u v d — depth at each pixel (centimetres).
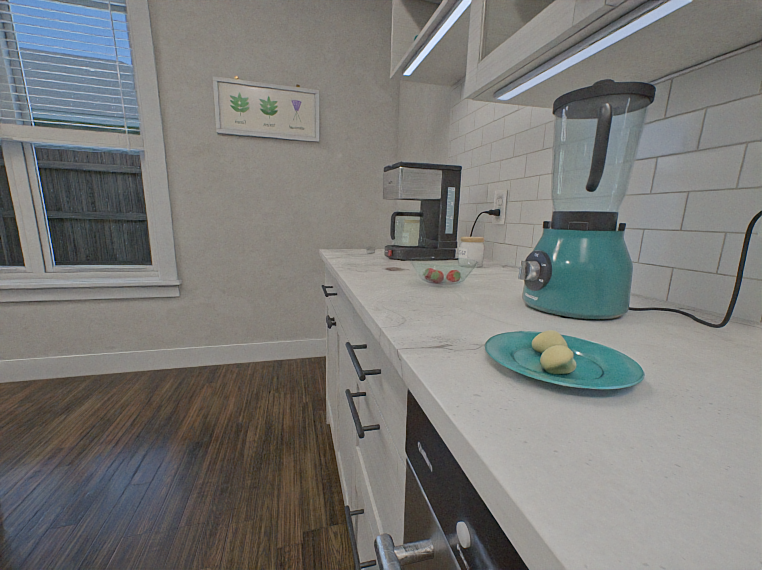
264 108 227.6
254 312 252.7
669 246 73.3
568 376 37.1
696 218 68.5
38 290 216.8
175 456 158.3
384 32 237.5
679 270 71.5
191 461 155.3
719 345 49.7
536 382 36.9
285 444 167.4
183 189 226.4
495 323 56.9
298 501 135.0
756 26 55.2
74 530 122.4
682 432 29.0
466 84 87.6
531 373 35.7
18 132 203.1
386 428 61.6
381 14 234.9
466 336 50.4
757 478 24.2
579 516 20.5
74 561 112.1
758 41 59.7
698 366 42.3
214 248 237.7
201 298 242.0
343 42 232.5
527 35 65.4
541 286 61.9
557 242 61.0
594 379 35.6
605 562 17.9
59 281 220.2
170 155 221.0
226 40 216.5
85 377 230.1
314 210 248.9
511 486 22.6
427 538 40.2
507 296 76.7
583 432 28.5
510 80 76.4
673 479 23.8
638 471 24.4
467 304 68.8
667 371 40.6
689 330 56.0
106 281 225.5
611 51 63.0
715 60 65.3
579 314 58.9
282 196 241.8
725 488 23.2
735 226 62.7
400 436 53.3
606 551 18.5
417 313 61.6
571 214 60.4
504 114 127.0
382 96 245.2
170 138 219.2
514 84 76.3
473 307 66.6
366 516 82.0
